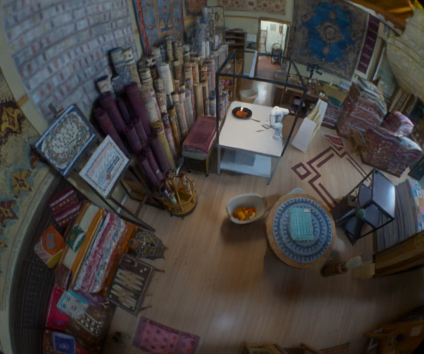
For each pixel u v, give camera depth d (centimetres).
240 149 233.5
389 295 113.8
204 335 152.5
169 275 206.8
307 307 159.3
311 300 164.5
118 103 171.9
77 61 117.0
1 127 57.3
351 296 148.5
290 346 124.8
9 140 69.4
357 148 312.4
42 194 119.8
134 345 135.0
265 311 167.5
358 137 295.5
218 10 366.6
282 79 372.5
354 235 193.6
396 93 296.0
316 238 179.2
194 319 167.9
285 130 368.4
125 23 150.2
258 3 319.9
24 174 91.9
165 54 250.3
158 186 247.6
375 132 250.4
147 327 156.9
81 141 128.1
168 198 239.7
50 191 126.4
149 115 212.7
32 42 51.8
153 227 250.9
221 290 192.1
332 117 348.6
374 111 250.6
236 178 297.0
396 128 229.1
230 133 250.5
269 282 192.4
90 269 132.8
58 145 105.6
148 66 205.4
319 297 164.3
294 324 147.1
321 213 198.3
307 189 274.0
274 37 657.1
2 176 66.1
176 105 247.6
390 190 142.4
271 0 296.4
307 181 283.8
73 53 106.5
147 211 267.6
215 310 175.1
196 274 207.3
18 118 74.3
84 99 148.5
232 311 172.7
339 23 257.4
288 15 324.4
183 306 179.7
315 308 155.1
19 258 76.5
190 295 189.4
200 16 341.5
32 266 92.7
